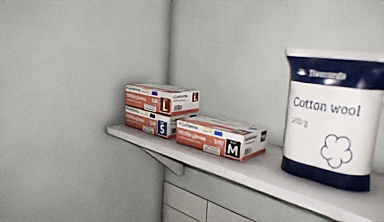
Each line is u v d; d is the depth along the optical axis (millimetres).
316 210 564
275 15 840
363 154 588
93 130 958
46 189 887
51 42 832
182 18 1056
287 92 839
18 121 808
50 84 848
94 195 998
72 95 895
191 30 1035
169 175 1173
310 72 627
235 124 811
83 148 945
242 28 909
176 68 1096
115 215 1067
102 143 987
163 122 873
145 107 917
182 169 1117
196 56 1032
